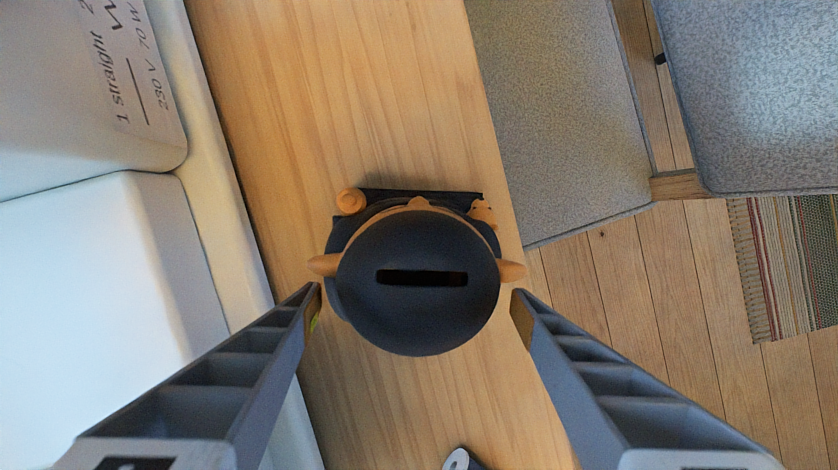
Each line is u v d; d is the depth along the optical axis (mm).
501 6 526
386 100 277
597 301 1067
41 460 210
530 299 152
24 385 206
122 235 200
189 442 78
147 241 202
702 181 466
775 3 331
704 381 1094
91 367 206
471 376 296
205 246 253
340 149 279
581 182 553
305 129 278
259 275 264
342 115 277
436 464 302
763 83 359
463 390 297
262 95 275
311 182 281
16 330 203
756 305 1072
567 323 132
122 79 188
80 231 200
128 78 193
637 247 1056
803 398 1105
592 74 536
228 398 93
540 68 536
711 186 453
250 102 275
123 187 199
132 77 197
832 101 317
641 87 1019
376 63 275
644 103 1023
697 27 402
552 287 1061
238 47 272
